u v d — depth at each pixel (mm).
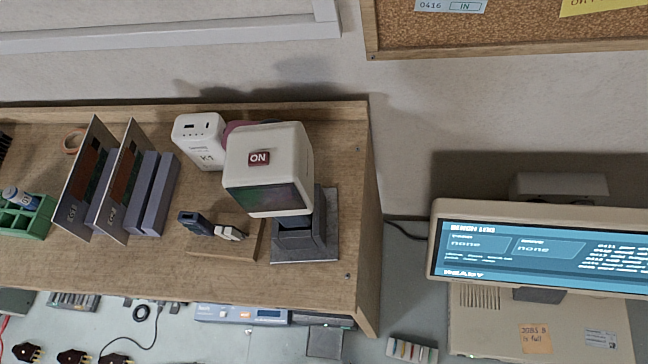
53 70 602
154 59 558
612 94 531
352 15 458
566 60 487
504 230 562
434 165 742
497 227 557
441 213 558
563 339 732
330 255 493
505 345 743
